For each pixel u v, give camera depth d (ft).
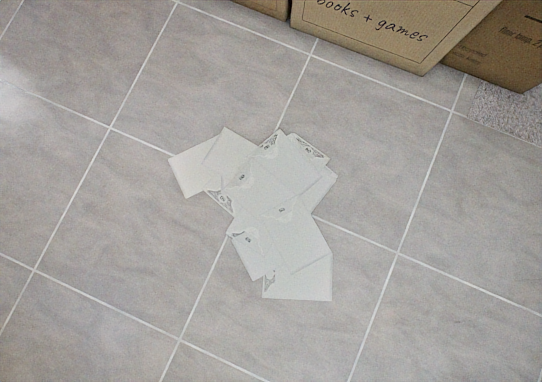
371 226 2.290
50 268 2.273
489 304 2.204
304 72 2.466
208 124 2.414
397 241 2.273
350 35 2.314
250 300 2.226
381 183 2.335
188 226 2.305
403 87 2.440
